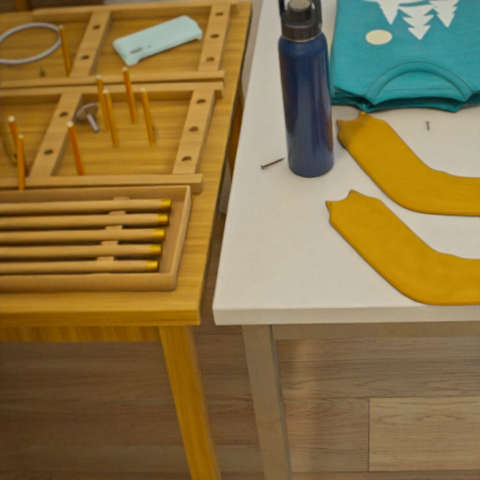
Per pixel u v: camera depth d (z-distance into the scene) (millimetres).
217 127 1754
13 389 2384
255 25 2346
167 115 1784
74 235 1534
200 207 1609
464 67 1798
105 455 2247
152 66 1894
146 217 1557
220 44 1900
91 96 1811
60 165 1696
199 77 1826
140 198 1612
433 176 1639
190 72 1838
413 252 1519
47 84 1830
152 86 1811
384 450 2243
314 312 1460
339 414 2315
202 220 1588
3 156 1719
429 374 2390
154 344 2475
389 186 1623
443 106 1764
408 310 1457
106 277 1466
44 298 1478
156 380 2396
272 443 1682
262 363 1568
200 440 1680
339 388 2368
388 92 1756
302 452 2244
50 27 2004
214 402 2347
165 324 1476
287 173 1662
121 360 2441
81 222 1558
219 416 2318
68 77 1874
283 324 1531
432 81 1780
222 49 1900
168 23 1974
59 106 1780
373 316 1465
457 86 1759
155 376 2405
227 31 1963
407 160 1669
